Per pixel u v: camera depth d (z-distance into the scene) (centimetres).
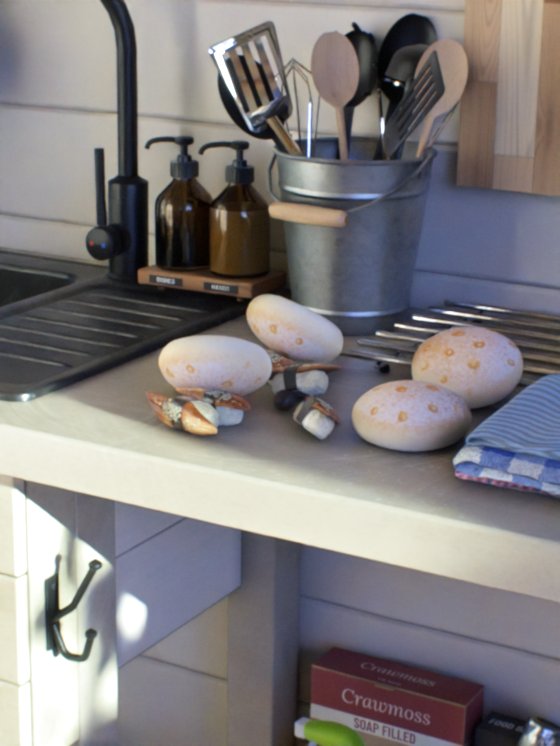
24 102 201.2
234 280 177.4
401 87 173.3
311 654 199.4
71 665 155.0
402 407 132.0
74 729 157.2
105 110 195.5
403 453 132.5
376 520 121.4
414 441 131.3
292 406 141.8
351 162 160.2
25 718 149.6
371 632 194.3
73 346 161.5
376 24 175.0
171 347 140.8
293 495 124.6
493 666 187.0
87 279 187.9
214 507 128.6
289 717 199.0
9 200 206.0
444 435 131.9
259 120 165.4
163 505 131.1
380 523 121.3
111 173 197.1
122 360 156.4
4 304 196.2
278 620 192.3
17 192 205.0
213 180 190.1
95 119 196.3
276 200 165.7
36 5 196.6
